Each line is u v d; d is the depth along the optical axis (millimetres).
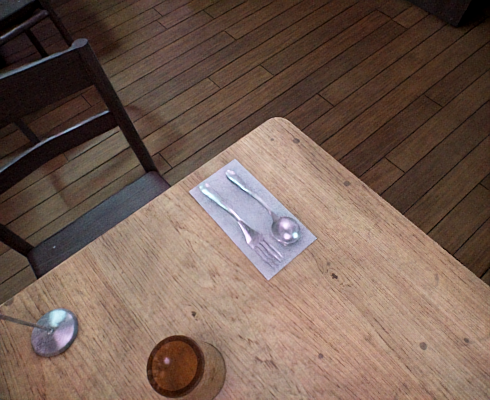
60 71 712
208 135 1628
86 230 917
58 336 508
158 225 595
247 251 564
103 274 558
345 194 607
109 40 1973
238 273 550
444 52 1813
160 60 1878
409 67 1774
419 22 1930
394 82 1731
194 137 1626
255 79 1783
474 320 503
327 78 1763
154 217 602
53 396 482
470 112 1623
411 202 1421
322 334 503
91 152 1610
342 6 2023
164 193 624
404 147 1548
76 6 2133
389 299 521
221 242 575
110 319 525
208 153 1580
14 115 724
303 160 644
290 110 1677
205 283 544
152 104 1733
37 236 1422
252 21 1995
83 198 1497
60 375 493
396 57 1811
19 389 489
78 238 907
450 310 510
